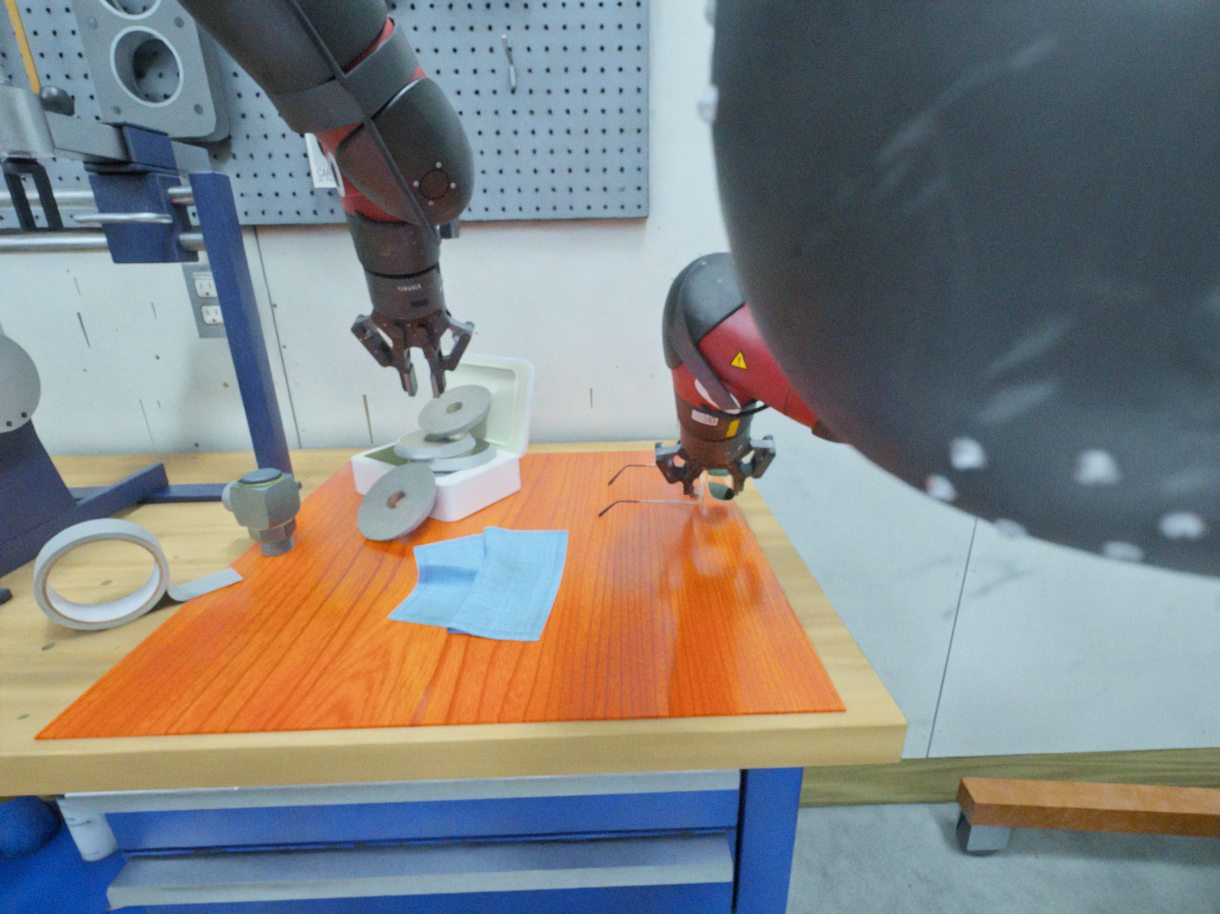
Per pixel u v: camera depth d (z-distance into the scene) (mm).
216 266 710
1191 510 56
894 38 52
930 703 1258
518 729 420
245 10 297
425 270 590
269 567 634
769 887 546
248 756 413
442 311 632
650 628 522
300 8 297
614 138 861
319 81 330
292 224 907
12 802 1057
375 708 437
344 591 587
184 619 547
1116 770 1342
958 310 55
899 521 1109
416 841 500
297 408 1004
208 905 516
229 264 710
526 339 975
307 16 307
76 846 1087
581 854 488
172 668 483
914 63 51
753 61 70
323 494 819
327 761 417
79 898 1000
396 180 379
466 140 424
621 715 427
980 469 67
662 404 1019
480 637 514
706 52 845
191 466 943
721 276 451
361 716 430
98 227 900
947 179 51
